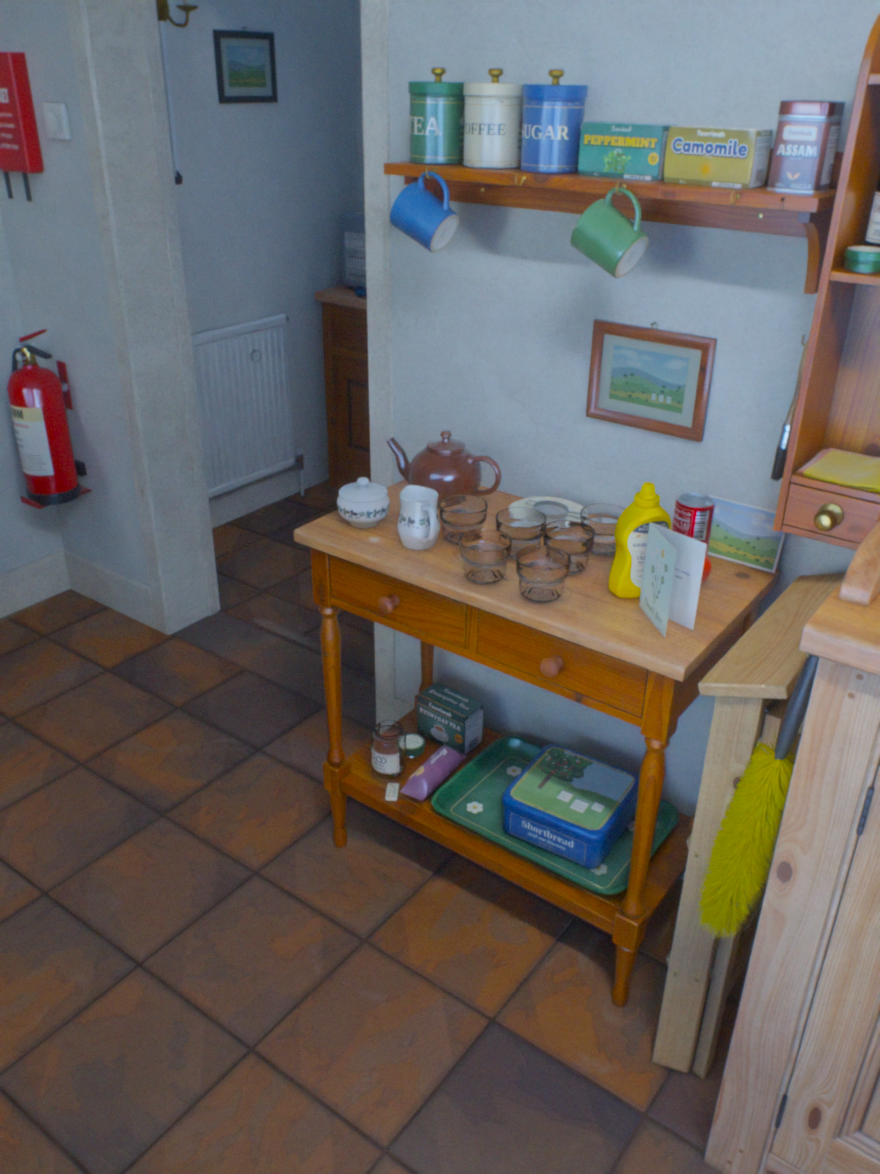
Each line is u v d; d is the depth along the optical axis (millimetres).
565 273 1758
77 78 2318
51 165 2506
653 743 1539
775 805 1273
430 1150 1581
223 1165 1554
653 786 1575
